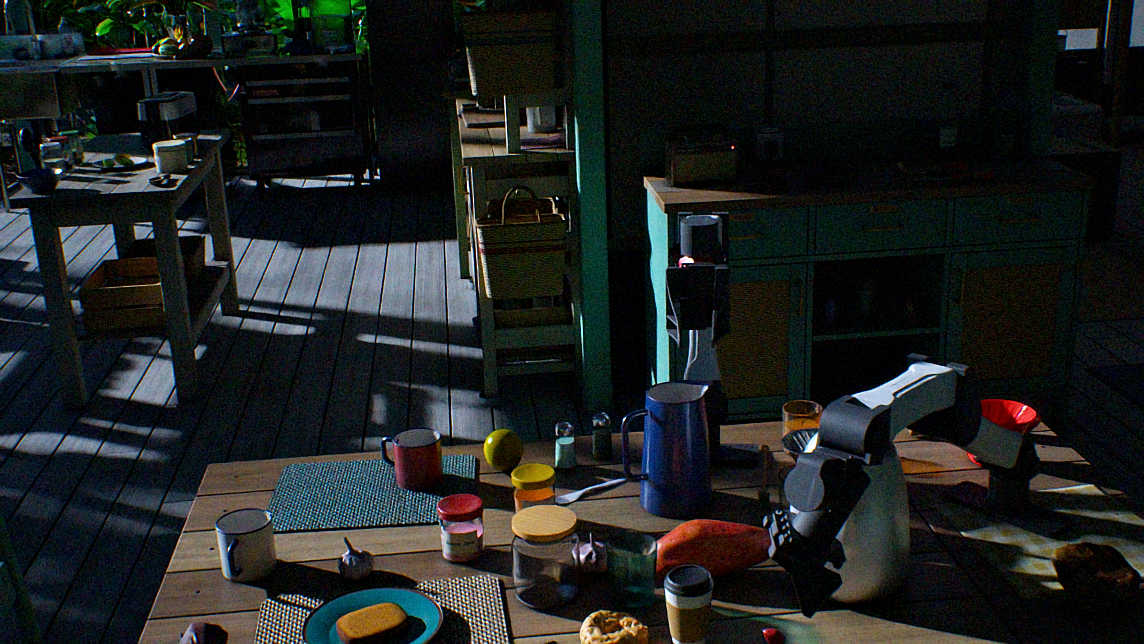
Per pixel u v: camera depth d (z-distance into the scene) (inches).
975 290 151.84
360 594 72.91
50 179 169.35
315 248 258.81
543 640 69.13
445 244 258.63
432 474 86.61
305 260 250.49
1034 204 148.95
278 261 250.40
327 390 184.03
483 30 155.18
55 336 176.45
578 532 80.61
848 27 166.92
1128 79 347.53
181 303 176.98
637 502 84.28
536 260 165.28
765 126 158.67
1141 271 225.55
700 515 82.27
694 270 73.71
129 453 165.16
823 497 61.05
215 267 211.58
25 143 299.77
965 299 152.06
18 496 154.09
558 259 165.64
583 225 163.02
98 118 292.34
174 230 174.20
